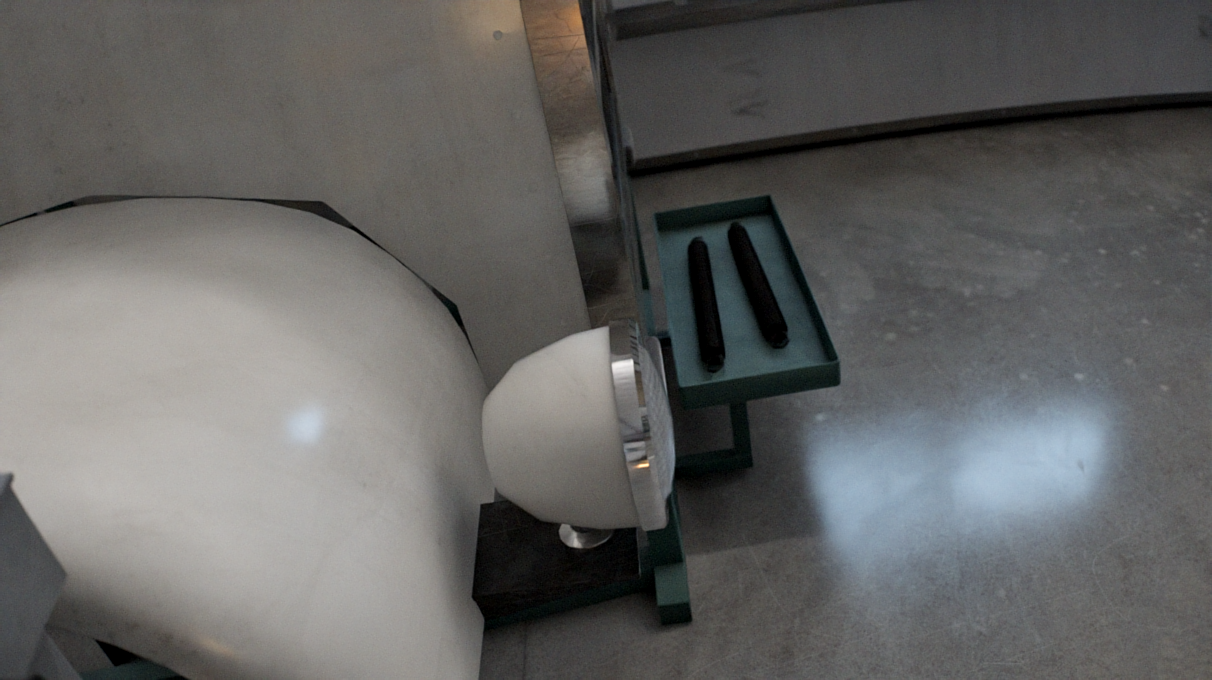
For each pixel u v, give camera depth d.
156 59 0.907
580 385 0.827
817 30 2.703
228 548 0.653
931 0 2.652
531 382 0.849
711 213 2.055
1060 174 2.553
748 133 2.886
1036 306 2.036
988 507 1.572
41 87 0.887
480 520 1.026
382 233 1.070
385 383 0.922
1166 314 1.927
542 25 0.968
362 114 0.990
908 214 2.482
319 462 0.772
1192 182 2.411
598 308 1.170
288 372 0.817
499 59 0.987
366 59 0.958
